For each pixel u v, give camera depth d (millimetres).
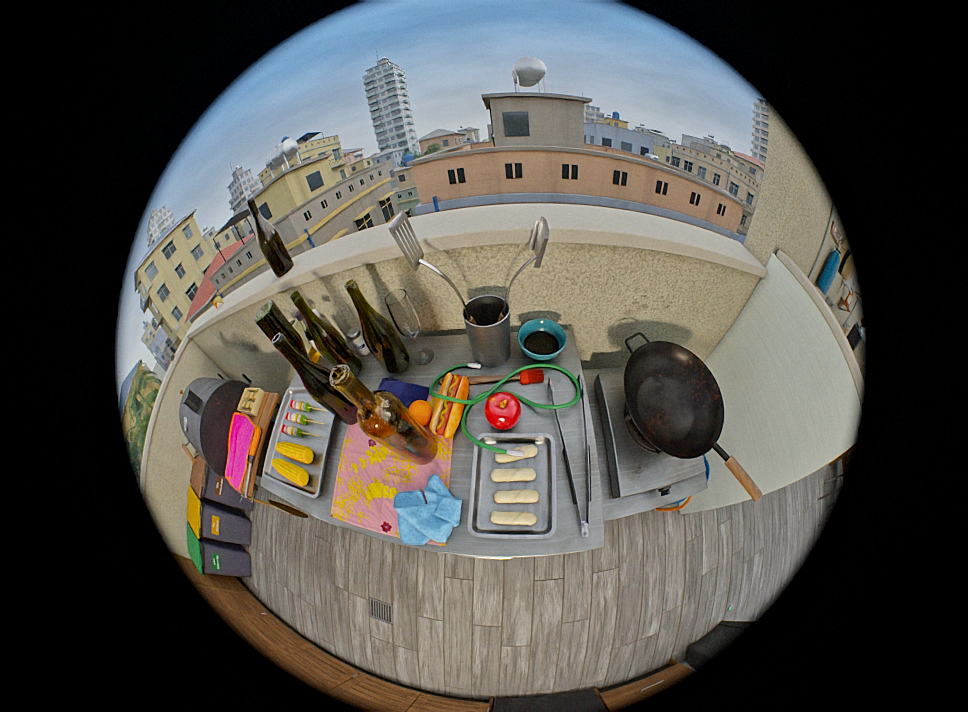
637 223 455
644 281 534
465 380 533
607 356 806
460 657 454
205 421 362
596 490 392
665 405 527
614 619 517
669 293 552
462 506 404
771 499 535
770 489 278
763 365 435
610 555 785
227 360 936
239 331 703
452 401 492
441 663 412
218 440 408
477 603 706
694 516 770
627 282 545
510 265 535
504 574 809
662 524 812
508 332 540
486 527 372
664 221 483
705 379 481
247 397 573
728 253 389
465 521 384
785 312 306
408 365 632
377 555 870
